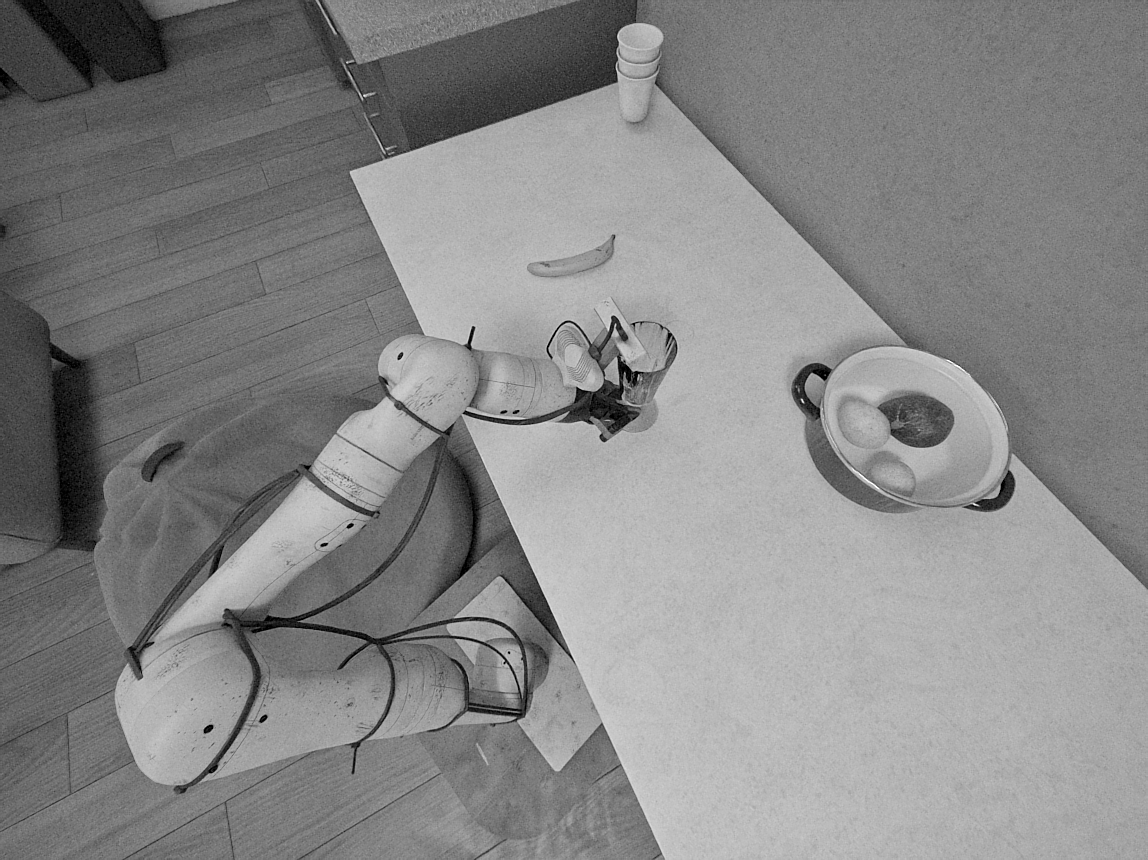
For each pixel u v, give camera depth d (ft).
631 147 3.319
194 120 7.270
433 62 3.205
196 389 5.311
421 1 3.085
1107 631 2.014
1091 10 1.568
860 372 2.336
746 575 2.115
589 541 2.183
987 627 2.022
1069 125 1.726
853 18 2.222
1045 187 1.858
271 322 5.688
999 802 1.776
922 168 2.227
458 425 5.102
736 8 2.768
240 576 1.326
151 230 6.324
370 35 2.933
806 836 1.736
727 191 3.130
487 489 4.800
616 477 2.311
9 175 6.774
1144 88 1.538
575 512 2.240
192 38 8.179
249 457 3.543
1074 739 1.856
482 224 3.023
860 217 2.618
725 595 2.081
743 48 2.840
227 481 3.427
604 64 3.770
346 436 1.370
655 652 1.989
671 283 2.812
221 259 6.107
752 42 2.767
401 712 1.631
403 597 3.803
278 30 8.274
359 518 1.376
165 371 5.412
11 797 3.788
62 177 6.755
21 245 6.223
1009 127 1.879
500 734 3.094
